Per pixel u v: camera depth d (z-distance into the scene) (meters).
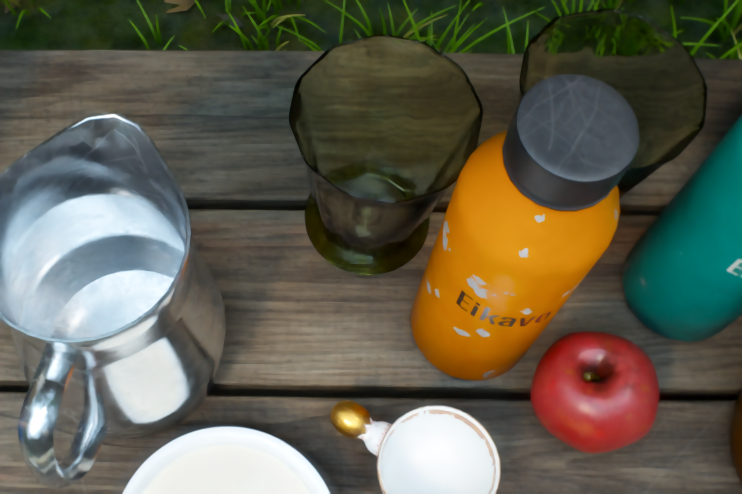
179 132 0.618
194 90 0.630
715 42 1.591
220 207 0.611
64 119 0.624
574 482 0.529
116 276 0.574
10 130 0.621
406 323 0.566
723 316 0.513
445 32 1.520
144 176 0.442
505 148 0.372
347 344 0.562
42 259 0.514
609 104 0.359
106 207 0.490
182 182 0.605
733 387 0.548
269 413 0.547
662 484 0.527
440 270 0.463
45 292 0.542
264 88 0.630
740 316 0.564
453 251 0.434
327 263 0.582
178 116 0.623
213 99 0.628
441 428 0.525
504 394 0.564
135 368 0.443
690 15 1.612
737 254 0.451
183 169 0.608
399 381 0.553
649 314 0.546
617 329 0.562
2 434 0.545
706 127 0.614
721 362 0.553
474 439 0.514
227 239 0.589
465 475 0.522
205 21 1.623
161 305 0.399
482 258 0.409
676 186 0.598
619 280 0.574
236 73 0.635
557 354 0.503
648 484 0.527
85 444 0.480
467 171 0.410
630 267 0.555
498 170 0.388
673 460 0.532
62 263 0.540
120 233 0.538
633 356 0.492
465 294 0.447
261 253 0.585
